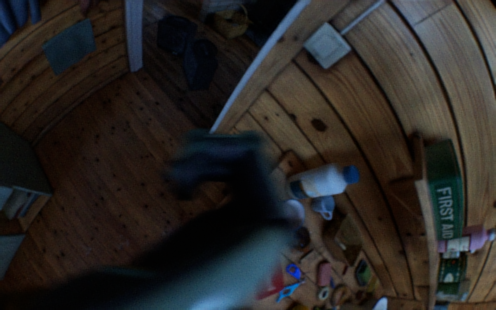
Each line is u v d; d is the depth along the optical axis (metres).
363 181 0.482
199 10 1.425
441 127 0.213
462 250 0.184
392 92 0.267
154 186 1.043
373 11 0.177
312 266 0.555
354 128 0.398
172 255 0.056
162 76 1.202
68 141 0.818
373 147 0.389
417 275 0.495
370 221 0.561
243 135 0.079
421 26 0.127
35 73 0.382
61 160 0.778
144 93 1.118
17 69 0.228
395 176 0.383
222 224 0.083
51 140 0.750
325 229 0.613
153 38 1.224
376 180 0.449
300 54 0.358
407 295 0.632
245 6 1.622
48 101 0.601
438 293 0.268
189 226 0.072
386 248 0.574
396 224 0.482
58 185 0.745
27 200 0.502
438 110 0.201
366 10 0.183
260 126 0.649
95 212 0.843
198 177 0.078
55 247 0.651
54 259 0.624
